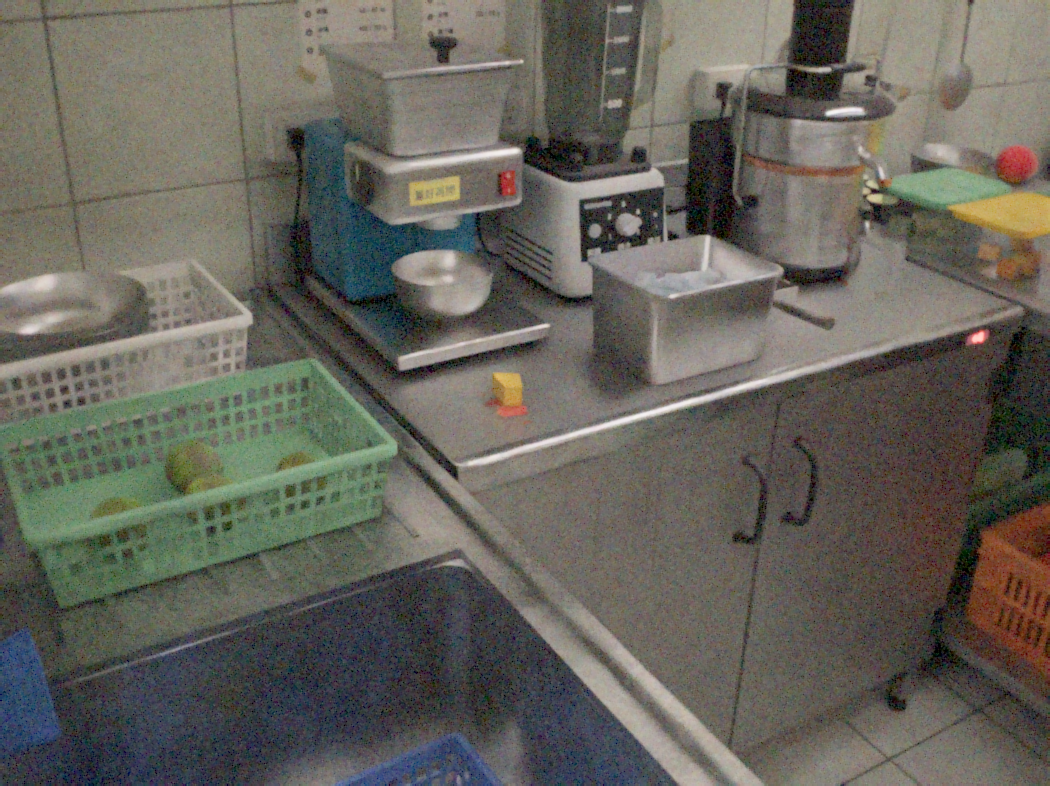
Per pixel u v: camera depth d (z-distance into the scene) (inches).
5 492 46.55
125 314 50.92
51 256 60.72
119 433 46.79
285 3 61.93
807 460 61.88
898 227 77.61
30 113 57.19
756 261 58.57
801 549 65.08
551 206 64.31
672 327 54.43
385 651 43.72
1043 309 66.45
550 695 39.28
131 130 60.27
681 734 34.26
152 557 40.44
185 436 48.34
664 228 66.79
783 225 68.00
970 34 92.40
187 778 41.00
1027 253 72.10
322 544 43.68
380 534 44.39
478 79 53.94
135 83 59.38
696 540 59.57
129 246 62.80
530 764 42.00
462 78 53.45
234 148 63.72
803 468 61.99
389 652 43.85
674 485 56.83
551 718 39.59
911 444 66.73
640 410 53.46
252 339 61.25
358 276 60.63
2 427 44.20
